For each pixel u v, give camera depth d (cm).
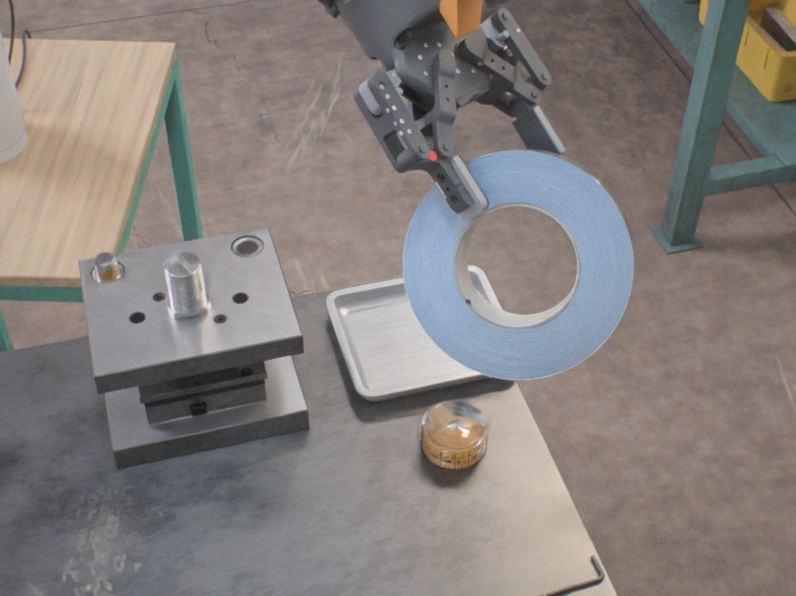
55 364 119.8
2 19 304.5
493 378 118.9
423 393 117.4
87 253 131.0
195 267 103.5
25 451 112.0
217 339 104.8
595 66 291.2
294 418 112.5
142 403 108.4
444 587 102.0
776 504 199.6
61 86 153.4
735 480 203.1
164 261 111.8
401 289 125.9
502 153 74.9
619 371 220.5
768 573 190.2
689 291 235.6
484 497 108.6
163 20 304.7
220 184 258.2
